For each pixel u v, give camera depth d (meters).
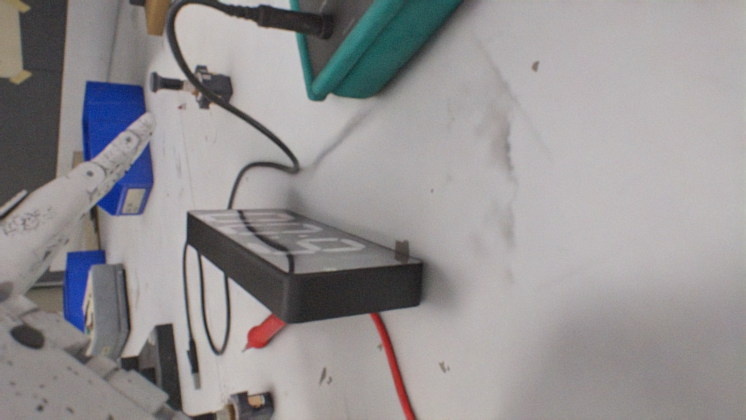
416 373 0.255
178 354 0.660
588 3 0.175
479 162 0.217
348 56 0.233
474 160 0.220
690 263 0.149
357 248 0.266
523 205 0.199
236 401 0.393
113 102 0.793
